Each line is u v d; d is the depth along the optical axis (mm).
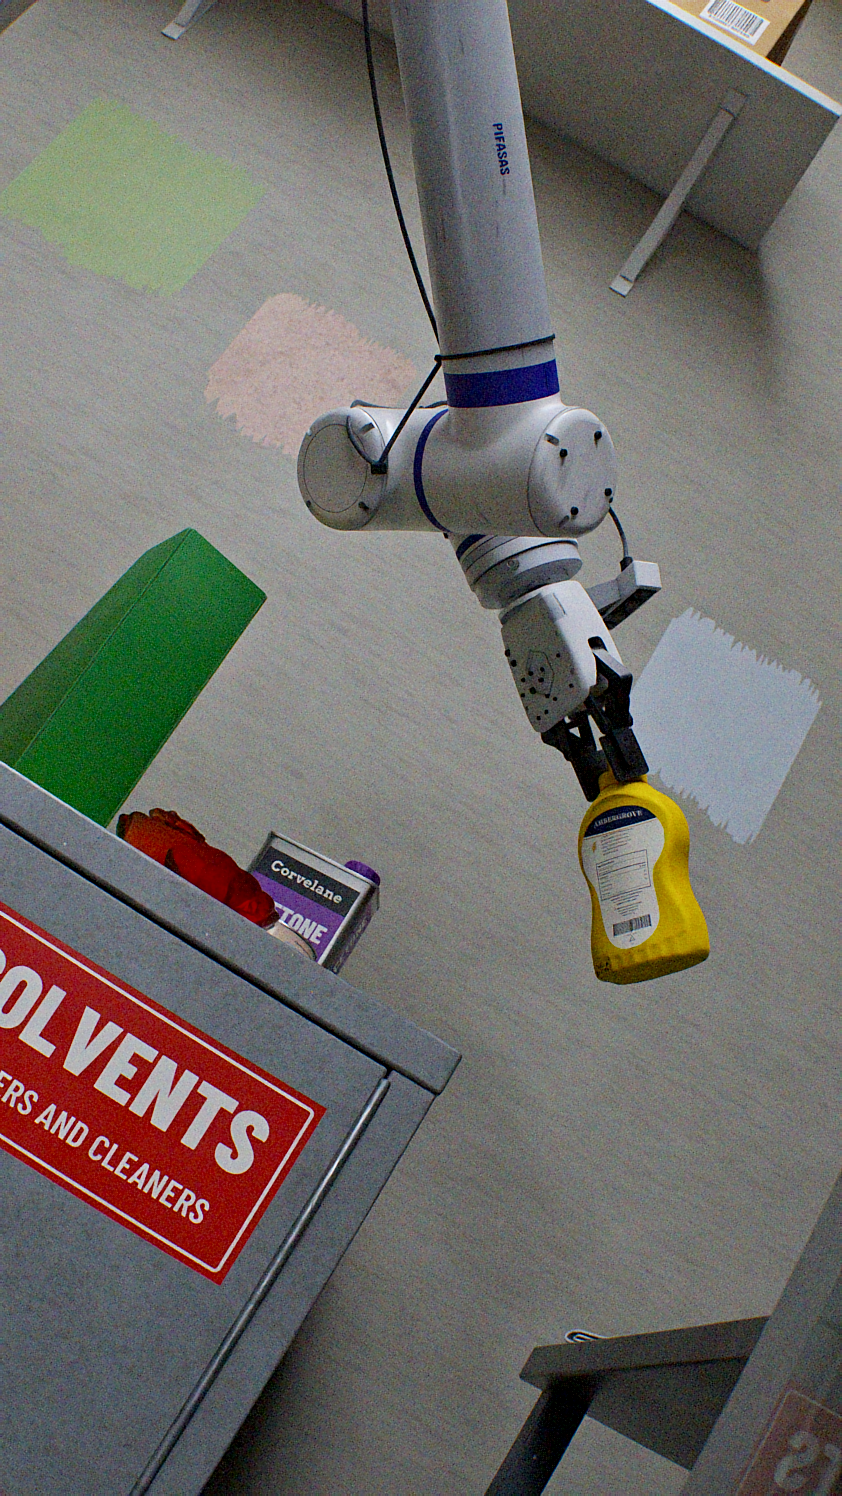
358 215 2093
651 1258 1708
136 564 1586
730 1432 764
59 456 1885
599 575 1979
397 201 1296
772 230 2237
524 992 1782
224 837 1772
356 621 1891
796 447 2110
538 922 1813
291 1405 1581
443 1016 1754
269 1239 1189
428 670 1889
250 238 2046
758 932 1863
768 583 2027
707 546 2026
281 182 2087
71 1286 1147
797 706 1975
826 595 2040
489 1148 1715
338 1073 1242
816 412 2138
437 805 1835
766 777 1933
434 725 1867
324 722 1841
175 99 2103
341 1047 1250
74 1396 1119
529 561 1439
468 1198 1692
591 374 2080
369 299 2049
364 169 2122
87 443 1899
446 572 1937
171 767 1786
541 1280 1677
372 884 1574
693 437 2079
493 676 1903
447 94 1200
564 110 2171
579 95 2136
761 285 2195
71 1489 1095
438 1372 1622
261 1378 1152
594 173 2203
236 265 2027
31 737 1421
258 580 1883
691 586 2001
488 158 1216
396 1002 1749
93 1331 1139
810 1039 1831
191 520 1892
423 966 1769
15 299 1946
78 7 2129
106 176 2036
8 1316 1129
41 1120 1183
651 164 2174
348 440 1358
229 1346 1148
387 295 2057
